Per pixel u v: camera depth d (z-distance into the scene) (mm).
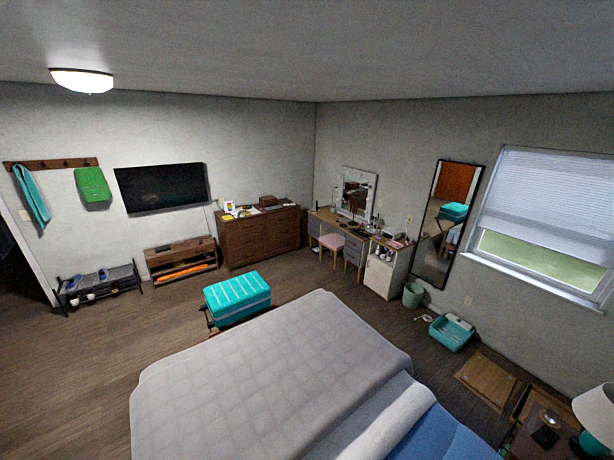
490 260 2487
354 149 3547
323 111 3907
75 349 2441
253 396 1512
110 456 1696
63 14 571
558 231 2001
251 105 3420
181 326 2738
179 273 3426
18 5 528
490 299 2490
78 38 764
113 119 2637
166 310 2951
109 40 776
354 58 916
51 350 2423
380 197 3355
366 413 1491
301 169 4313
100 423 1873
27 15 584
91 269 3024
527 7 465
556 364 2163
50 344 2484
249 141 3590
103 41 789
